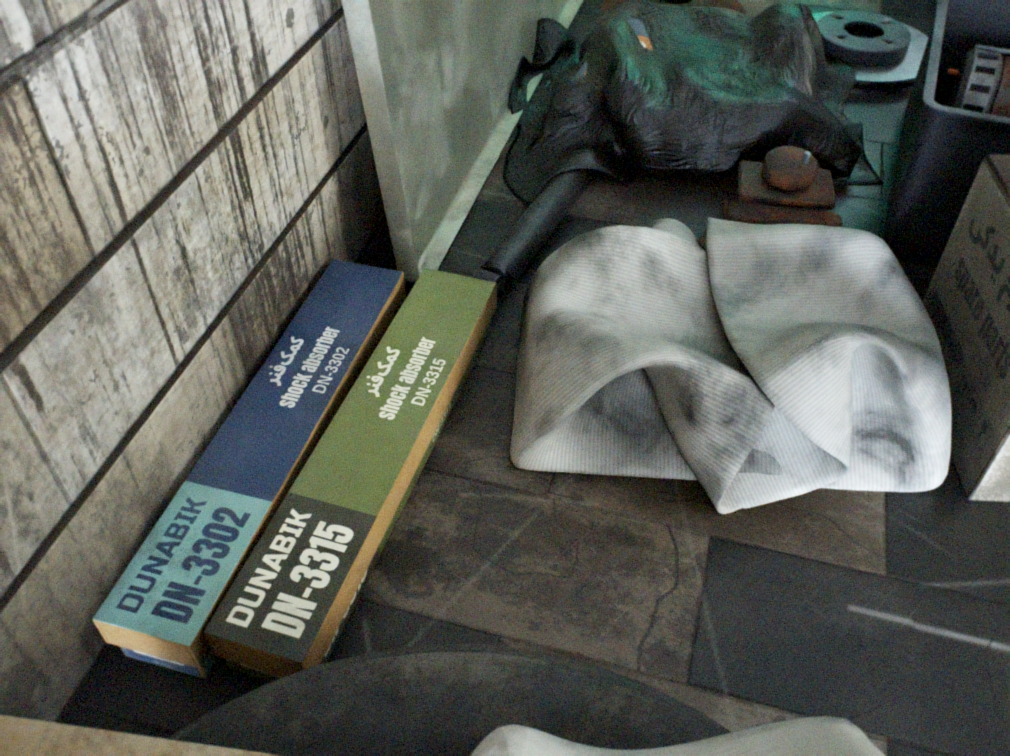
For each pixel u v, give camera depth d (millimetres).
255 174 809
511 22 1296
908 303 881
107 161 614
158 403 732
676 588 774
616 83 1168
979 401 825
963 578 782
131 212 650
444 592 770
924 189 1020
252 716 531
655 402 891
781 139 1166
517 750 381
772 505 835
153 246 684
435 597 766
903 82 1365
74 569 669
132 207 650
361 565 736
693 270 935
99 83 591
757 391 773
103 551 700
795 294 913
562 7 1562
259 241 841
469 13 1126
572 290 895
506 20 1273
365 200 1070
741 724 691
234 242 798
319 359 877
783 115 1159
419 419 823
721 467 779
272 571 710
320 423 827
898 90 1373
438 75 1055
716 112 1171
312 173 920
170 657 690
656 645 736
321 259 983
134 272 667
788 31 1252
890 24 1439
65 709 693
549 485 850
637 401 889
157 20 635
